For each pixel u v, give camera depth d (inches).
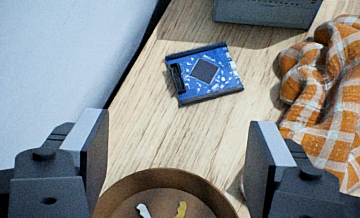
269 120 21.07
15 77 13.86
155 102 21.19
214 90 21.40
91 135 5.06
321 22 23.20
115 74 22.20
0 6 11.79
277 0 21.19
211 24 22.90
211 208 19.16
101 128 5.49
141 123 20.77
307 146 19.34
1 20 12.07
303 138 19.36
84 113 5.71
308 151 19.37
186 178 19.12
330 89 21.18
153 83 21.55
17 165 4.16
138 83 21.52
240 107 21.26
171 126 20.78
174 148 20.39
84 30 16.99
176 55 21.80
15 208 3.10
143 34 23.72
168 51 22.22
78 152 4.66
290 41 22.70
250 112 21.19
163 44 22.36
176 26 22.77
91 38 17.87
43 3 13.63
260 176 5.10
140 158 20.16
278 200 3.48
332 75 21.07
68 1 14.98
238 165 20.21
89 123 5.40
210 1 23.41
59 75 16.58
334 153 19.18
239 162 20.27
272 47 22.54
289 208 3.38
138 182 19.11
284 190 4.10
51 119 17.48
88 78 19.24
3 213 4.15
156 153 20.27
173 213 19.08
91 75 19.41
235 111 21.18
